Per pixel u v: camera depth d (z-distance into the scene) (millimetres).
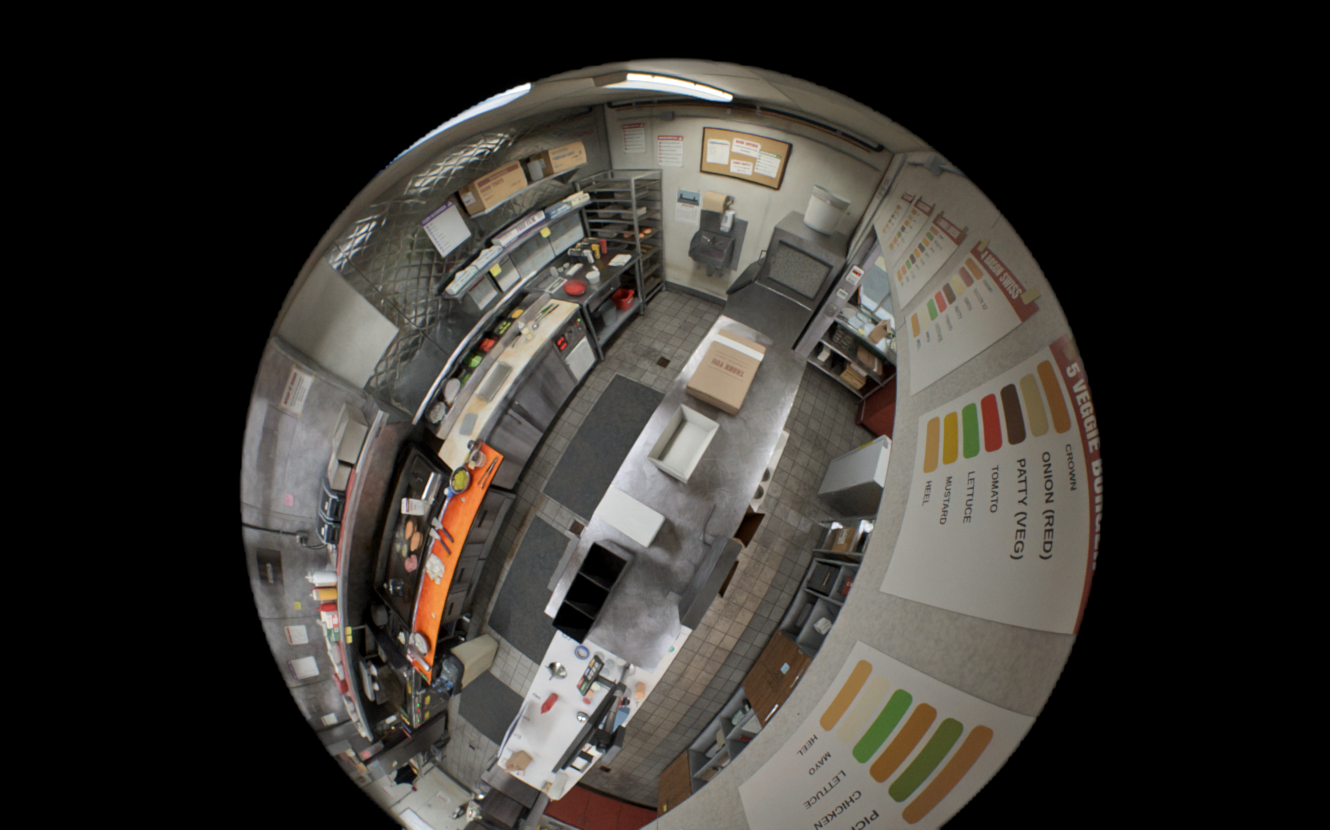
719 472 743
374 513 1121
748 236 1577
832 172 517
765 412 776
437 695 1438
